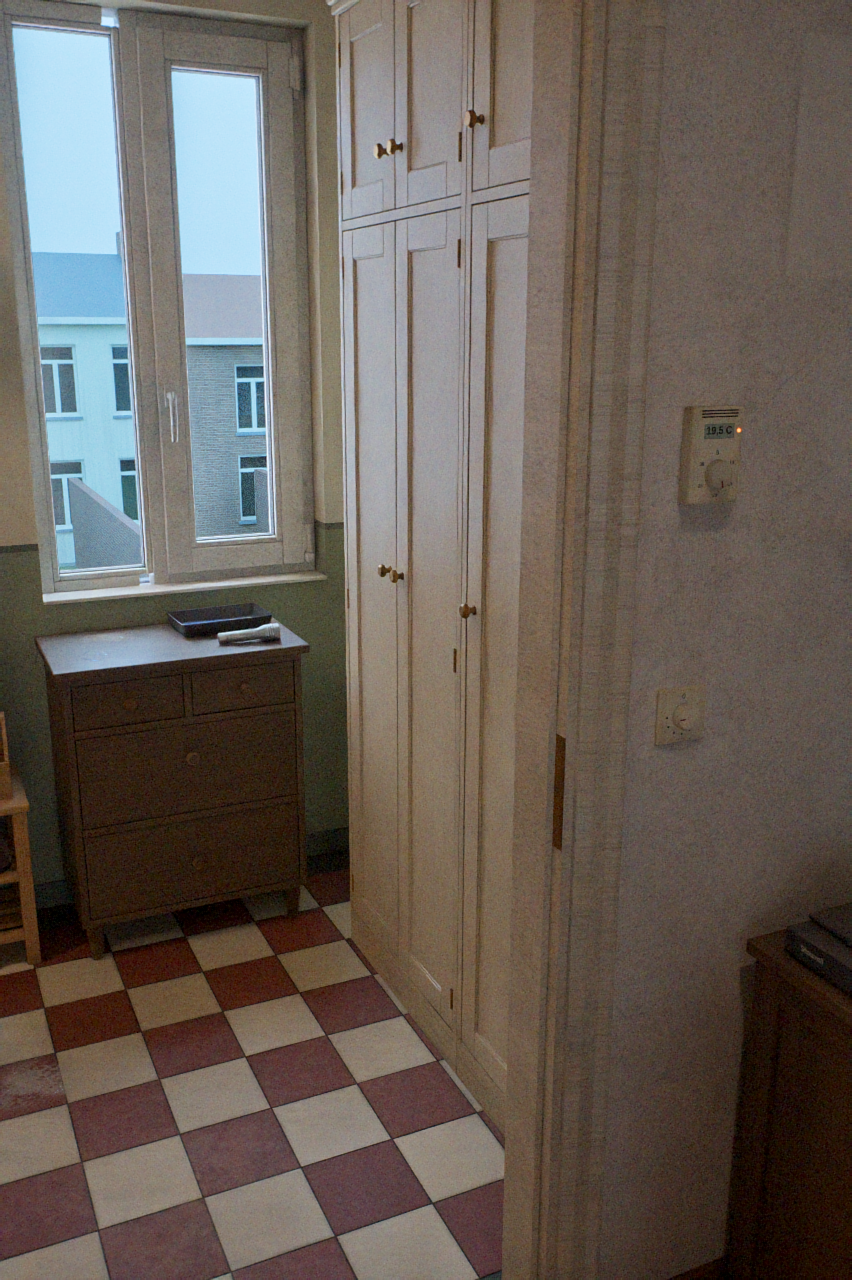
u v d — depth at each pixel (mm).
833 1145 1674
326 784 3633
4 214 2848
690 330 1491
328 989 2924
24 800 2935
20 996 2890
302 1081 2567
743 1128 1855
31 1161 2318
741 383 1546
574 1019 1690
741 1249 1897
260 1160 2324
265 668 3027
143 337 3146
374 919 2975
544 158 1455
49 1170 2294
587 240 1395
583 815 1601
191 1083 2559
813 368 1592
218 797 3062
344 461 2797
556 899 1645
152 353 3167
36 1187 2249
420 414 2385
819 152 1507
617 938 1703
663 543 1558
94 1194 2231
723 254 1483
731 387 1541
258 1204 2207
